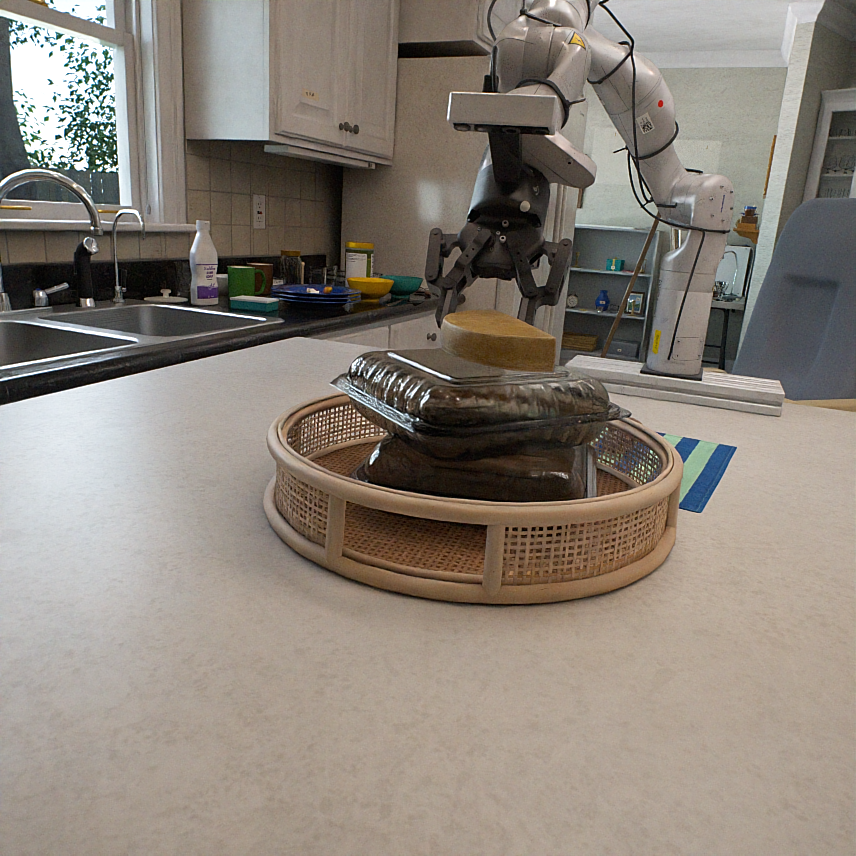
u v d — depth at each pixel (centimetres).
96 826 31.9
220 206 230.0
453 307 65.8
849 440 104.9
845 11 456.8
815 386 235.6
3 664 42.5
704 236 113.7
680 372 121.8
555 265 64.4
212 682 42.3
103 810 32.7
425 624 49.9
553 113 57.3
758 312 262.1
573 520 52.1
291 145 212.8
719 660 47.8
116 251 182.7
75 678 41.7
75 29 178.4
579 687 44.1
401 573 54.3
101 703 39.8
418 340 240.8
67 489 68.8
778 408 115.9
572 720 41.0
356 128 233.2
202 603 50.6
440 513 51.1
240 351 140.6
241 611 50.0
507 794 35.3
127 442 83.4
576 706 42.3
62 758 35.6
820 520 73.4
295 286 214.5
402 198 272.8
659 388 122.8
